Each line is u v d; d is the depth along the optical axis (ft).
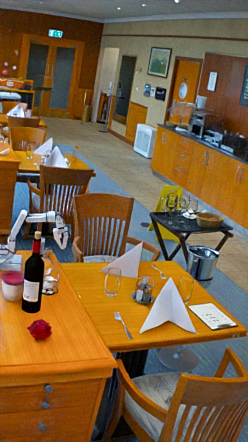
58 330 5.484
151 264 8.725
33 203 13.994
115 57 43.143
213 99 24.988
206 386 4.847
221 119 23.057
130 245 16.069
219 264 15.700
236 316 12.366
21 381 4.756
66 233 6.874
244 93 22.376
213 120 22.904
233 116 23.301
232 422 5.617
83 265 8.208
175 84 29.384
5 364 4.684
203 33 25.955
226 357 6.797
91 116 43.876
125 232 10.915
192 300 7.592
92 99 43.763
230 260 16.202
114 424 6.833
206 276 9.173
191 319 6.989
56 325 5.580
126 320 6.680
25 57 40.084
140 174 26.450
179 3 23.856
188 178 23.104
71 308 6.025
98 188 22.264
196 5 23.423
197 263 9.005
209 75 25.242
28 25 39.101
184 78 28.330
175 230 10.074
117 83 38.048
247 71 22.114
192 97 27.454
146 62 32.999
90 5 31.406
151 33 32.297
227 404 5.151
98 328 6.358
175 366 9.725
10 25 38.517
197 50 26.587
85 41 41.534
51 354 5.005
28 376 4.766
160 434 5.546
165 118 30.115
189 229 10.457
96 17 40.215
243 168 19.025
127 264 7.993
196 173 22.422
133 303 7.195
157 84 31.347
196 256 9.031
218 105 24.546
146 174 26.695
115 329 6.403
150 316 6.491
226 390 4.904
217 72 24.511
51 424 5.311
